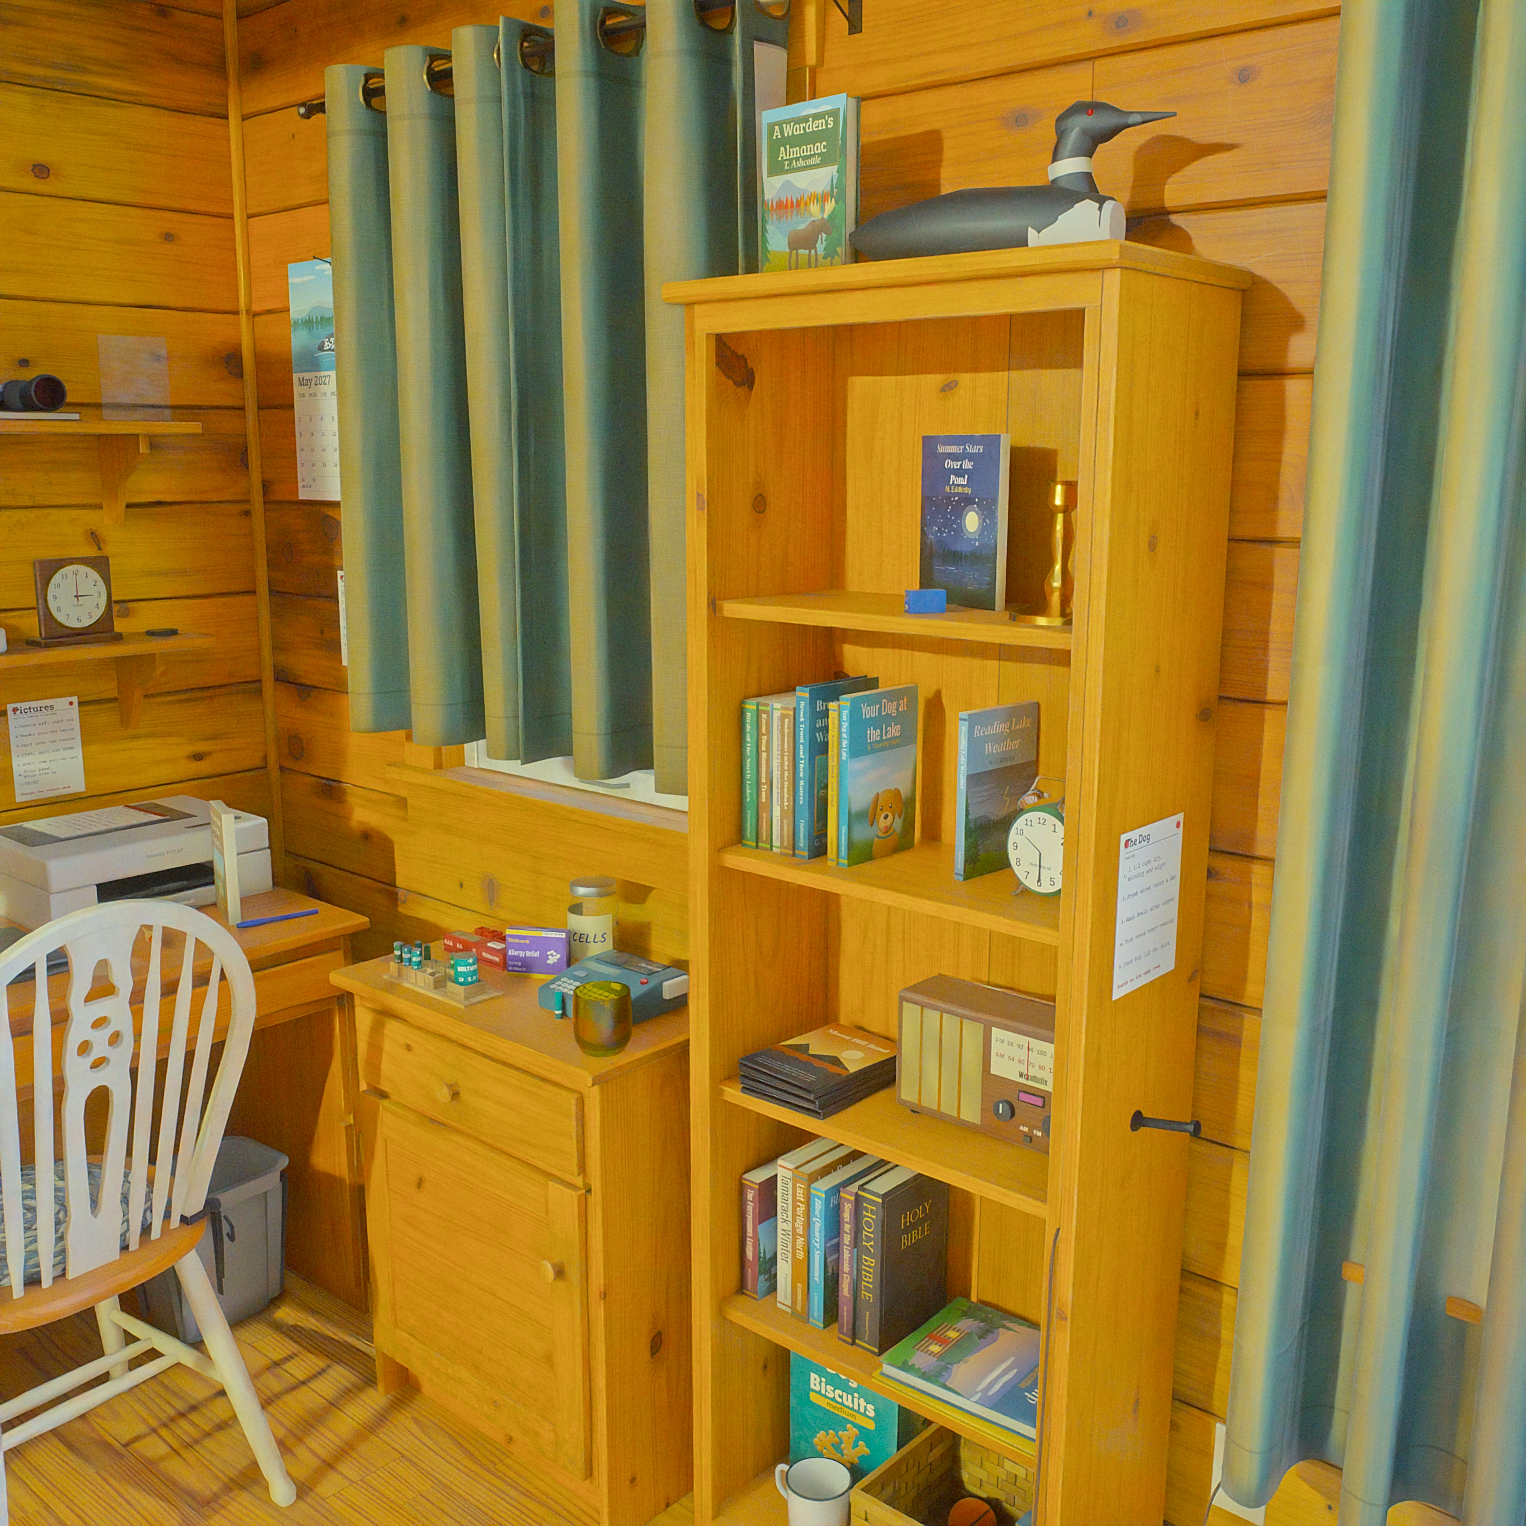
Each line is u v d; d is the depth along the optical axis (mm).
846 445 1996
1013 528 1848
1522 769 1503
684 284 1756
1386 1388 1533
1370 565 1496
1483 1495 1483
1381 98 1373
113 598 2827
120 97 2711
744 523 1903
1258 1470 1648
